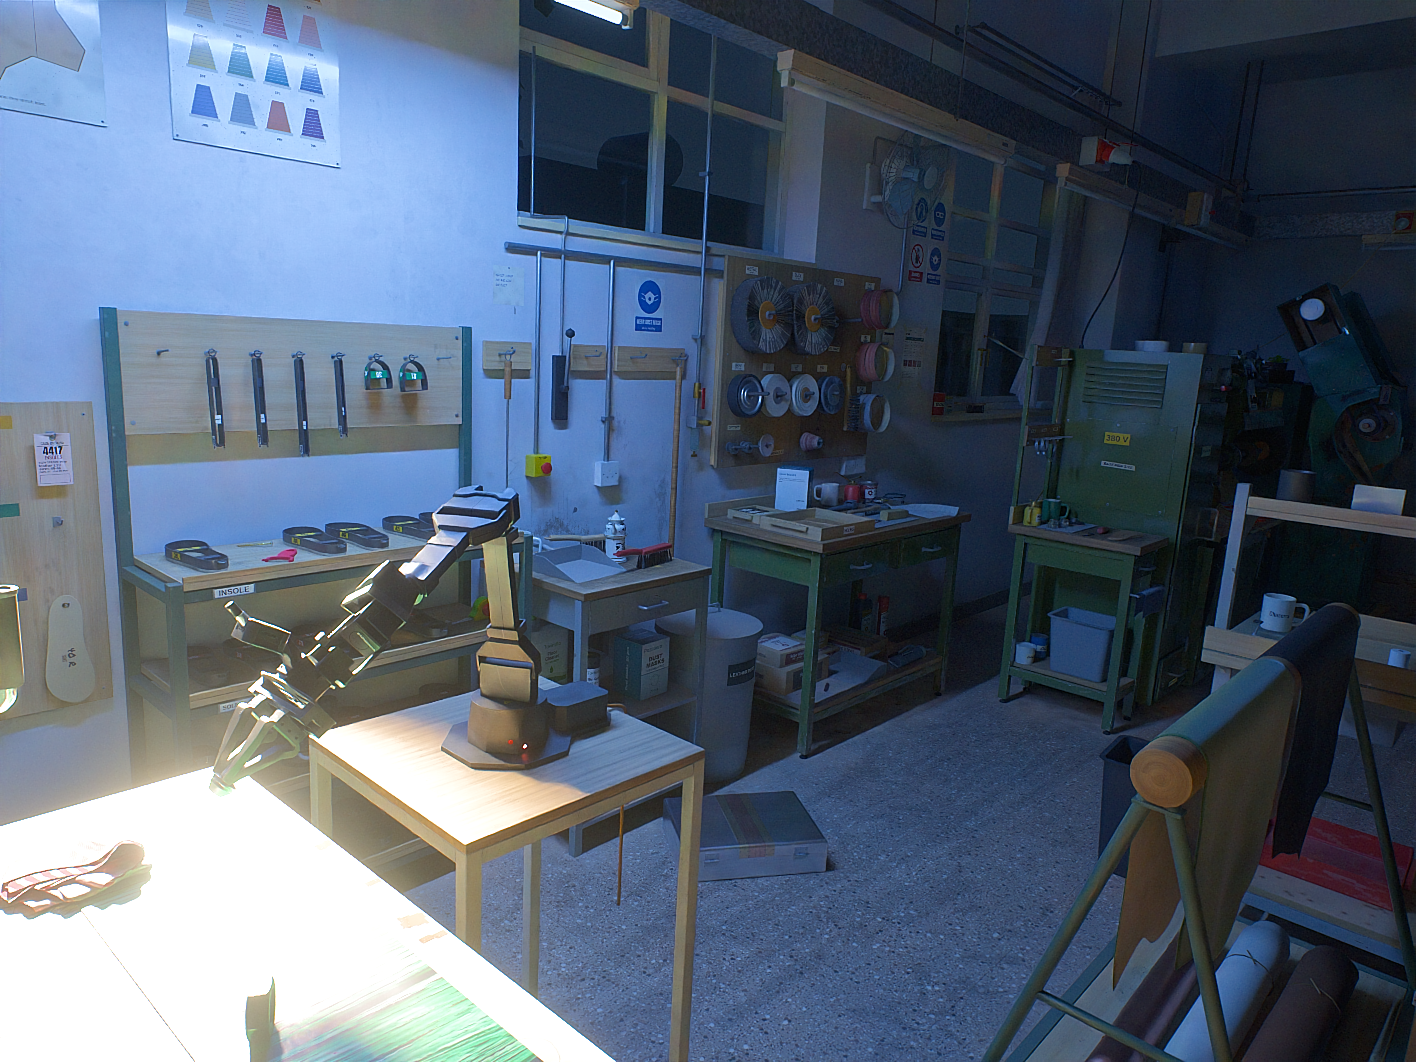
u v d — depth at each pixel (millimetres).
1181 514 4227
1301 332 6219
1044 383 6056
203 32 2331
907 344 4902
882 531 3850
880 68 3317
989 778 3694
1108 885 2990
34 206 2149
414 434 2932
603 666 3298
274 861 1117
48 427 2226
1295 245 7683
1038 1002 2434
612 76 3473
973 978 2513
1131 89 5946
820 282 4210
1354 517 2353
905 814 3373
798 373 4205
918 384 5046
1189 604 4526
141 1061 814
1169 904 1753
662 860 2996
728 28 2812
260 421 2490
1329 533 6040
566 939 2584
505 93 2965
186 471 2473
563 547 3404
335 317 2690
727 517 3976
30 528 2234
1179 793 1391
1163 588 4187
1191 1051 1915
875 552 3899
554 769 1513
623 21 2506
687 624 3471
